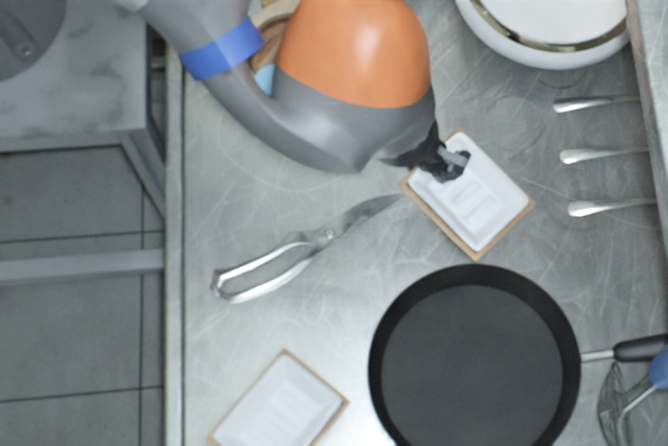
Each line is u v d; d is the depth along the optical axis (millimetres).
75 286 2123
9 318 2084
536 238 1362
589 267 1358
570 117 1431
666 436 1293
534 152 1405
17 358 2059
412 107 971
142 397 2063
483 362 1291
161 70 2167
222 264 1297
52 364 2063
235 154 1350
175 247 1289
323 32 921
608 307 1342
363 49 917
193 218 1313
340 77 922
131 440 2033
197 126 1357
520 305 1323
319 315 1290
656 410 1303
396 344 1285
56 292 2114
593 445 1277
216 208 1321
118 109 1450
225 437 1185
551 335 1314
